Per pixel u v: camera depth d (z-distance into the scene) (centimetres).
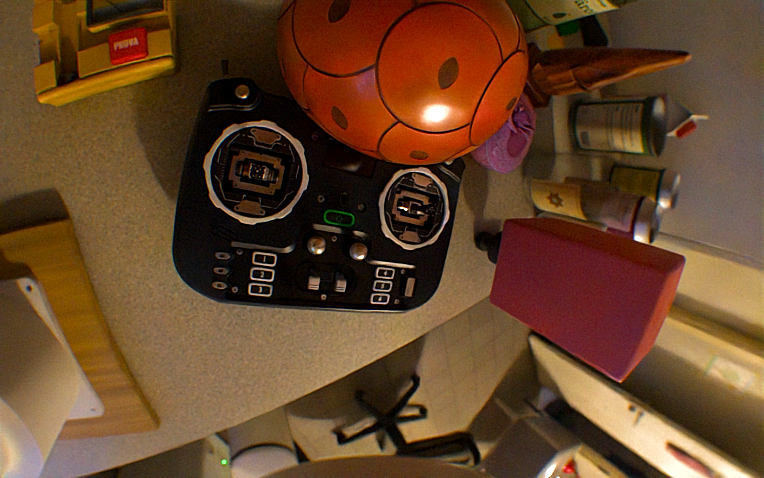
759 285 74.8
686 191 33.3
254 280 15.5
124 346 16.3
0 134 8.8
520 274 20.6
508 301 21.7
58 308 12.5
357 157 17.3
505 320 187.9
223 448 107.3
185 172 13.0
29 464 6.9
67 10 8.4
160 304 17.2
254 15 15.1
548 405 290.4
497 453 183.2
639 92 34.5
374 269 19.1
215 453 97.9
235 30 14.9
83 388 13.7
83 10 8.5
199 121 12.8
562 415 326.8
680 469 106.2
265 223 15.2
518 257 20.7
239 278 15.1
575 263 16.4
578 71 19.7
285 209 15.5
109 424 15.4
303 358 23.7
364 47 7.7
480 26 7.6
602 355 14.5
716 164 27.6
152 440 18.5
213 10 13.8
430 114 9.3
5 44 7.2
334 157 16.6
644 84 33.2
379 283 19.4
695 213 32.9
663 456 118.7
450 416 193.6
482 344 183.2
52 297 12.2
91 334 14.0
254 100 13.8
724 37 19.5
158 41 11.4
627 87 36.0
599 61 17.9
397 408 150.4
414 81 8.3
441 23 7.3
